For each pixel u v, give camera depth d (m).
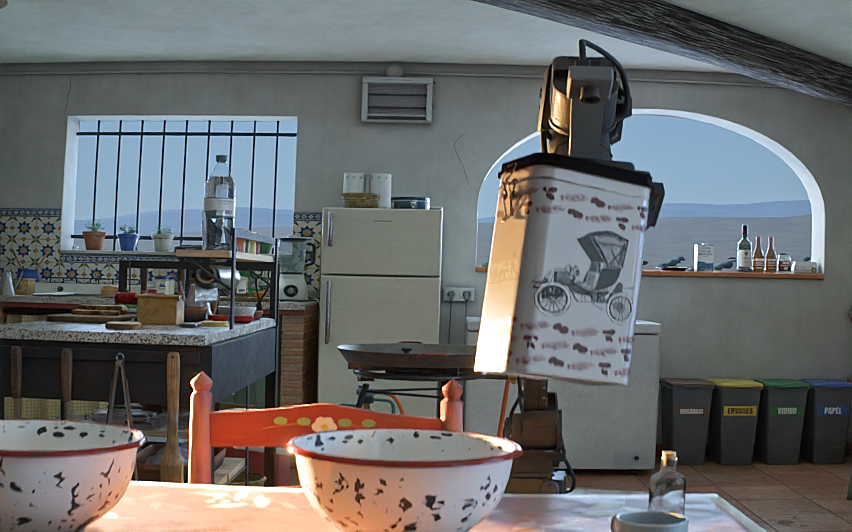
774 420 5.531
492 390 5.223
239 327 3.066
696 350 5.860
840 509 4.365
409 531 1.062
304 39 5.334
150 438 3.933
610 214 0.862
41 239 5.873
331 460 1.048
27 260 5.870
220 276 2.960
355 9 4.705
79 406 5.304
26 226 5.873
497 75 5.874
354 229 5.237
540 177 0.844
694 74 5.889
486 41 5.312
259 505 1.280
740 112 5.884
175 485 1.358
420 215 5.237
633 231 0.869
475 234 5.875
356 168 5.883
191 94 5.893
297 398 5.267
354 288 5.231
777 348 5.859
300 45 5.478
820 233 5.934
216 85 5.894
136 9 4.694
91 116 5.917
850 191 5.874
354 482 1.049
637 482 5.053
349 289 5.231
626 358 0.853
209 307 3.495
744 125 5.883
